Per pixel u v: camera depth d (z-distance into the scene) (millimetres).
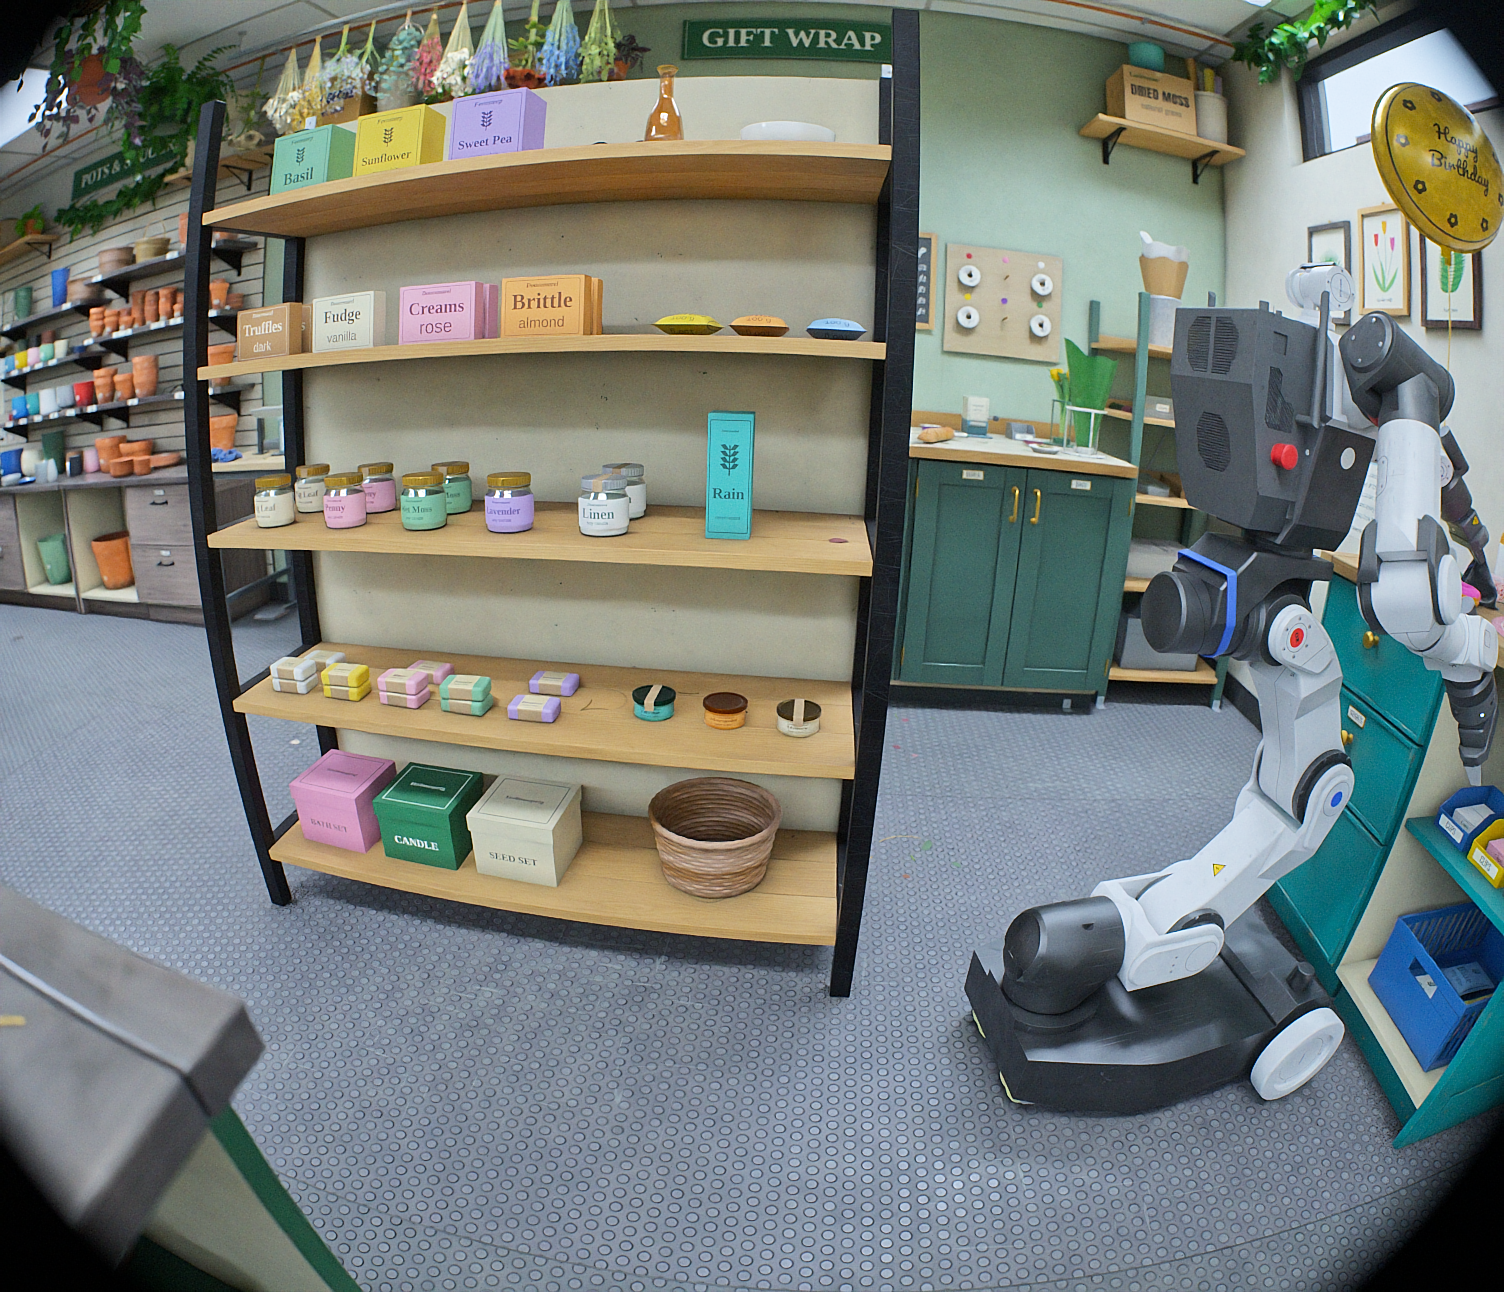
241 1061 247
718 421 1263
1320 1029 1004
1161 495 2718
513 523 1312
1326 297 774
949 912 1732
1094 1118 1121
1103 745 2535
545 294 1200
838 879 1604
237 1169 274
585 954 1568
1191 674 2830
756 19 2712
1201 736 2583
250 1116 1000
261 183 3053
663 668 1698
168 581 3212
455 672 1629
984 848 1981
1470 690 786
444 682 1436
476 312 1229
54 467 3171
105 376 3208
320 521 1416
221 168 2859
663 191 1328
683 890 1538
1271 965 1193
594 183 1244
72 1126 164
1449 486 1065
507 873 1543
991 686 2770
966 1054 1309
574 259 1462
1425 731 1085
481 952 1539
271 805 1970
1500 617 1010
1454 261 1363
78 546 3286
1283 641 973
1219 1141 1008
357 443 1612
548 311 1208
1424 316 1543
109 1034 216
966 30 2651
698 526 1406
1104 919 1161
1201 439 1061
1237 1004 1140
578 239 1449
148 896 1491
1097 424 2559
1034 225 2898
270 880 1551
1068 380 2812
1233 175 2612
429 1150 1033
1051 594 2637
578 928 1647
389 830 1547
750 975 1534
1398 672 1183
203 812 1878
